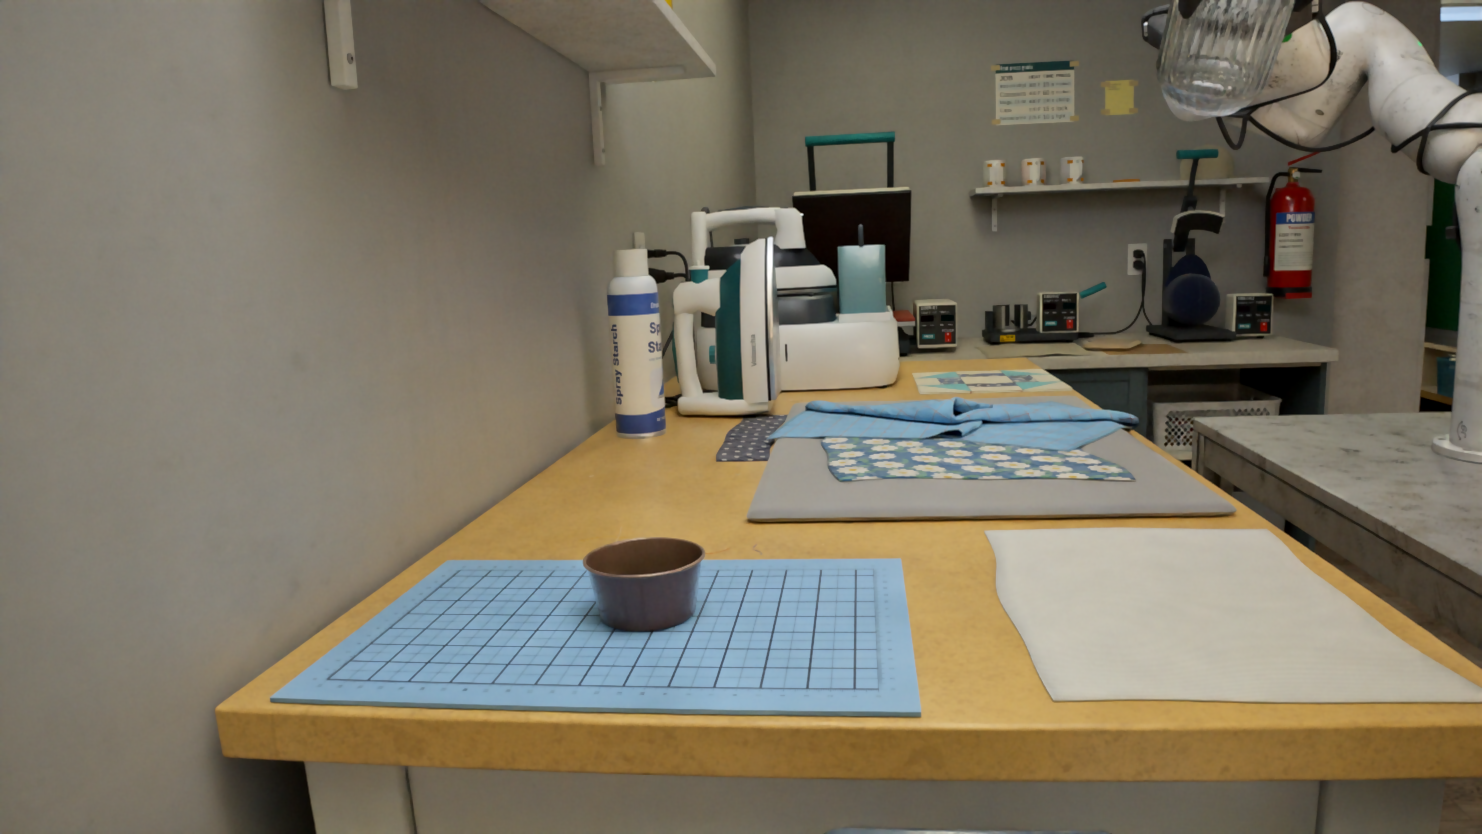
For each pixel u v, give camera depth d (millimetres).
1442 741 435
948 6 3332
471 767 500
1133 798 499
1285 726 444
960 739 464
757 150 3503
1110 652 531
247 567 565
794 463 1003
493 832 549
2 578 394
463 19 901
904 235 3096
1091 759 458
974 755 464
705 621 603
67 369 433
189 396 518
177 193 510
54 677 419
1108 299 3450
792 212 1616
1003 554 709
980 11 3322
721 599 640
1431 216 3353
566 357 1207
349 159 692
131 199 475
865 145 3454
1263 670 497
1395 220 3369
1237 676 493
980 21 3328
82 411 442
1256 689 477
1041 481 879
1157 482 854
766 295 1314
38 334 417
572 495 954
